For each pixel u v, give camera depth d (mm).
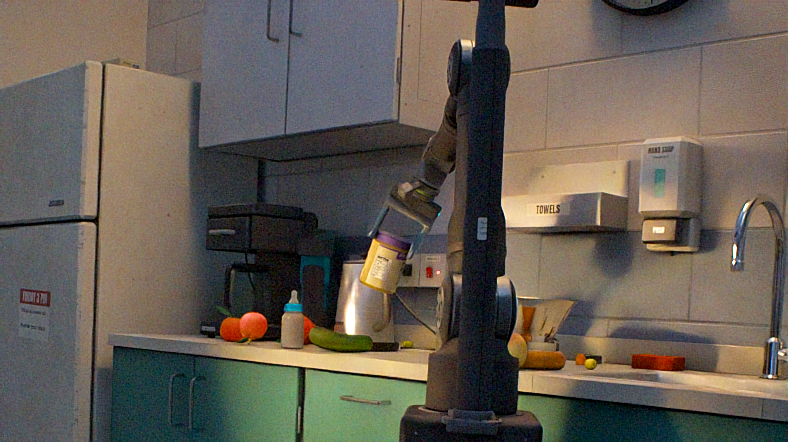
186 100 3045
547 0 2457
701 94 2163
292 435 2303
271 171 3259
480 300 1478
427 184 2133
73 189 2878
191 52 3581
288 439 2313
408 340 2661
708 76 2149
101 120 2879
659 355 2172
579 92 2397
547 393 1769
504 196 2572
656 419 1630
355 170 2973
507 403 1635
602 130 2353
